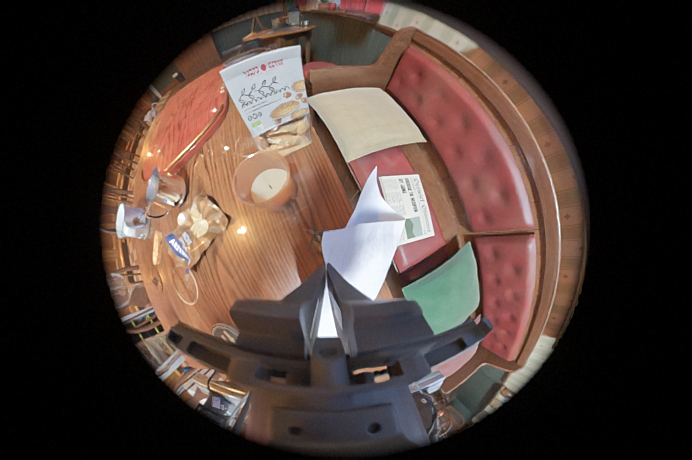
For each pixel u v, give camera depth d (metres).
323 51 0.788
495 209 0.371
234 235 0.203
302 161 0.230
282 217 0.218
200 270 0.183
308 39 0.488
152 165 0.146
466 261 0.469
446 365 0.410
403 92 0.473
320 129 0.778
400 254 0.541
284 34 0.306
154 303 0.133
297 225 0.221
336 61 0.787
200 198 0.179
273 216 0.216
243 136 0.217
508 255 0.347
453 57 0.170
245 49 0.158
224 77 0.055
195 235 0.175
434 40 0.152
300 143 0.213
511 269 0.344
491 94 0.174
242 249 0.203
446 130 0.422
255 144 0.220
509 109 0.155
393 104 0.471
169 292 0.156
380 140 0.465
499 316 0.389
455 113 0.338
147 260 0.145
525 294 0.256
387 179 0.551
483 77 0.150
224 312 0.183
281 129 0.164
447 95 0.312
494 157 0.295
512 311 0.313
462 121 0.342
